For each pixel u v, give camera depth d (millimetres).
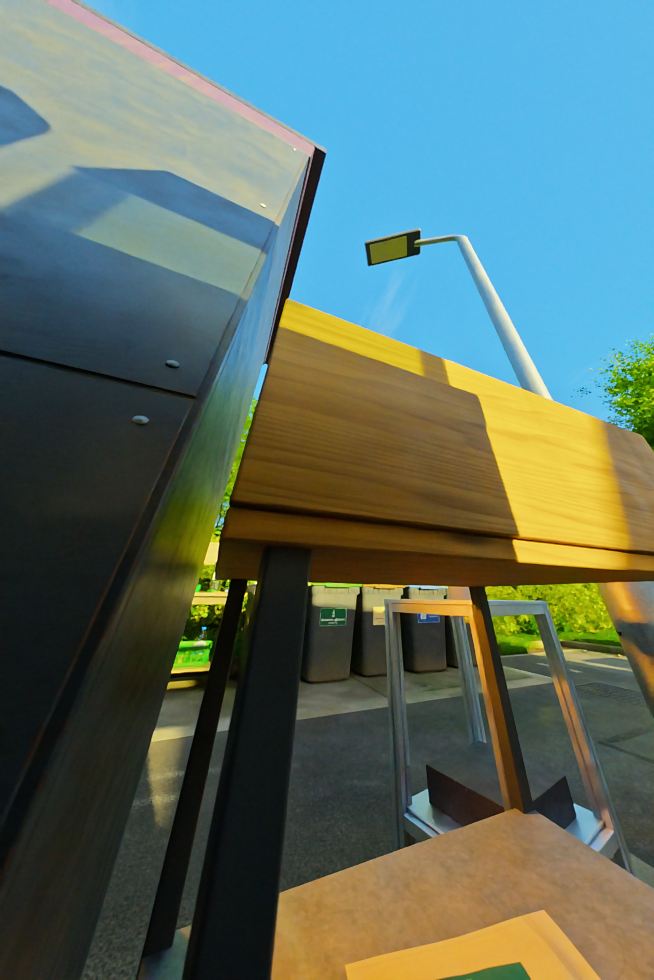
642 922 356
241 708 143
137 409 165
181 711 1697
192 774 397
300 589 181
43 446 137
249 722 141
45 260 191
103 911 621
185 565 315
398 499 227
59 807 112
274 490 189
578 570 323
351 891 390
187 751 1261
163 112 386
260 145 475
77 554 122
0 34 317
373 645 2574
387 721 1587
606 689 2203
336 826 857
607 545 314
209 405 205
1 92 264
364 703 1854
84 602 116
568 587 5155
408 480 242
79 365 164
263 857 121
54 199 223
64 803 117
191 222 282
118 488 141
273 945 112
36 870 106
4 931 91
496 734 655
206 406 195
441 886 398
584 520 321
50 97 293
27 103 272
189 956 111
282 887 676
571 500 331
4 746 92
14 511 121
